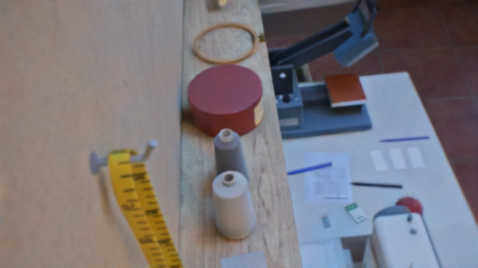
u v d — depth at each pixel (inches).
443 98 104.46
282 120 57.73
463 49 114.31
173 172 29.93
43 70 12.00
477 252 48.34
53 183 11.87
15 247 9.71
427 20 122.76
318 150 58.64
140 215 15.75
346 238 50.99
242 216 27.14
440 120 100.27
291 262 27.45
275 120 34.84
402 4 126.10
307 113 60.98
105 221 15.59
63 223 12.22
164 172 26.89
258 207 30.06
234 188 26.09
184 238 29.03
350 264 48.56
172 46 35.50
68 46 13.93
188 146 33.87
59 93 12.88
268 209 29.91
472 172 91.07
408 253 39.91
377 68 112.34
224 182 25.96
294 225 29.02
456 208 51.84
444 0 126.07
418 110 61.66
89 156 14.65
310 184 55.41
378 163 56.56
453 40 116.78
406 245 40.40
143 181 16.66
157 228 18.66
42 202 11.15
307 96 60.12
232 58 39.29
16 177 10.05
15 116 10.29
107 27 18.32
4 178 9.56
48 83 12.22
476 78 107.54
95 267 14.21
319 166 56.40
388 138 59.00
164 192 26.26
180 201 30.85
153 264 17.98
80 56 14.88
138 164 16.05
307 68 74.58
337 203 53.45
